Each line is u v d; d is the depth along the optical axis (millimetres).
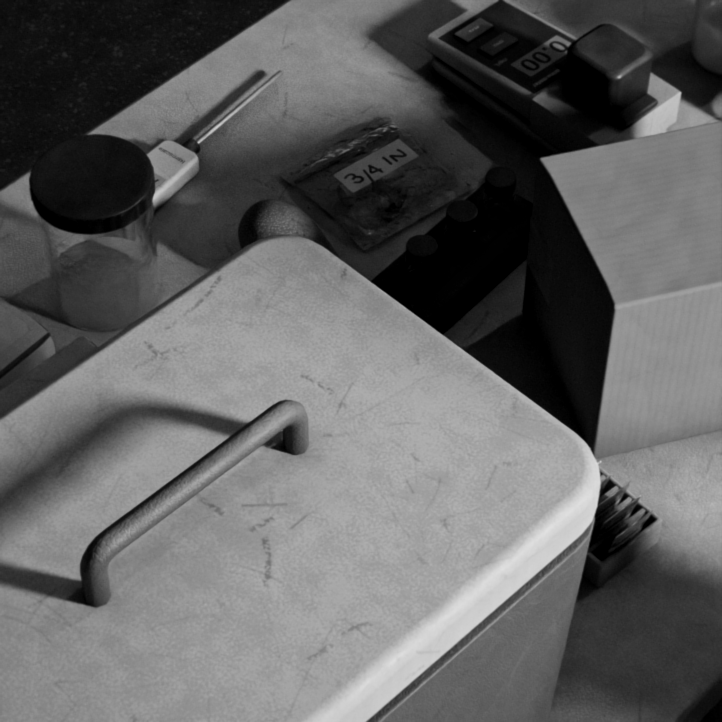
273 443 1096
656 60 1736
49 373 1152
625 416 1416
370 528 1059
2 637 1012
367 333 1150
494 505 1069
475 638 1065
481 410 1113
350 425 1105
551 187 1406
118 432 1101
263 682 996
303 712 985
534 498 1073
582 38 1603
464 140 1668
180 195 1622
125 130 1673
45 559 1044
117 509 1066
